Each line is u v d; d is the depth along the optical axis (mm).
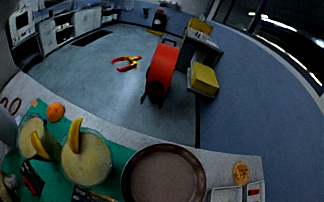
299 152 176
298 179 114
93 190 148
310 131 152
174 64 1031
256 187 225
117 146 243
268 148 366
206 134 1098
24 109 157
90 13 2115
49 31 1124
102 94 1330
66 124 221
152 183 203
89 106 1148
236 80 862
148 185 197
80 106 1099
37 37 873
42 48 1149
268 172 294
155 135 1193
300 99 243
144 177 208
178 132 1304
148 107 1427
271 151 339
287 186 148
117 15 3874
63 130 206
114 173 196
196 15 3548
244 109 672
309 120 171
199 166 243
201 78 1075
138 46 2606
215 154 305
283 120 329
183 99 1727
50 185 96
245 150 526
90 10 2035
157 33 3822
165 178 219
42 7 702
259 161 316
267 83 498
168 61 1023
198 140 1211
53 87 1078
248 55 737
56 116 206
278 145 311
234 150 622
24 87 193
